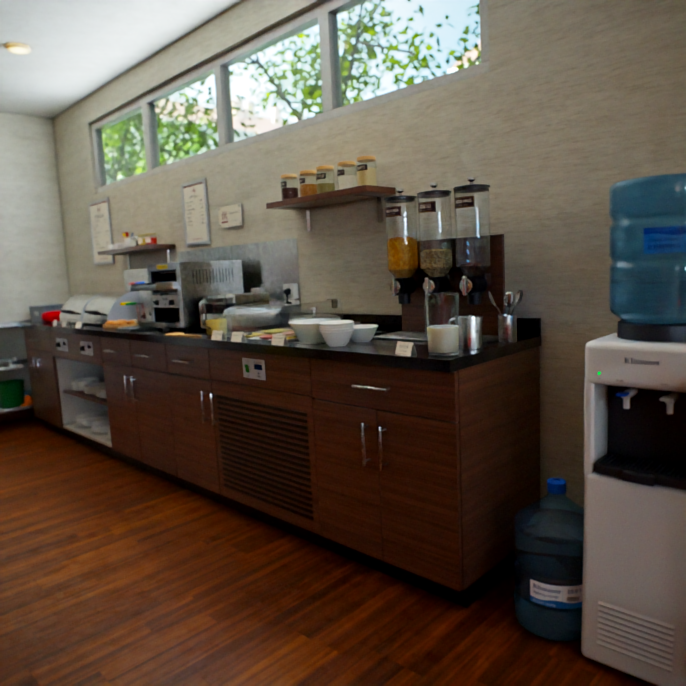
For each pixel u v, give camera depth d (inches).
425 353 77.13
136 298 152.29
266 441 101.05
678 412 60.19
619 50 75.83
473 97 91.73
